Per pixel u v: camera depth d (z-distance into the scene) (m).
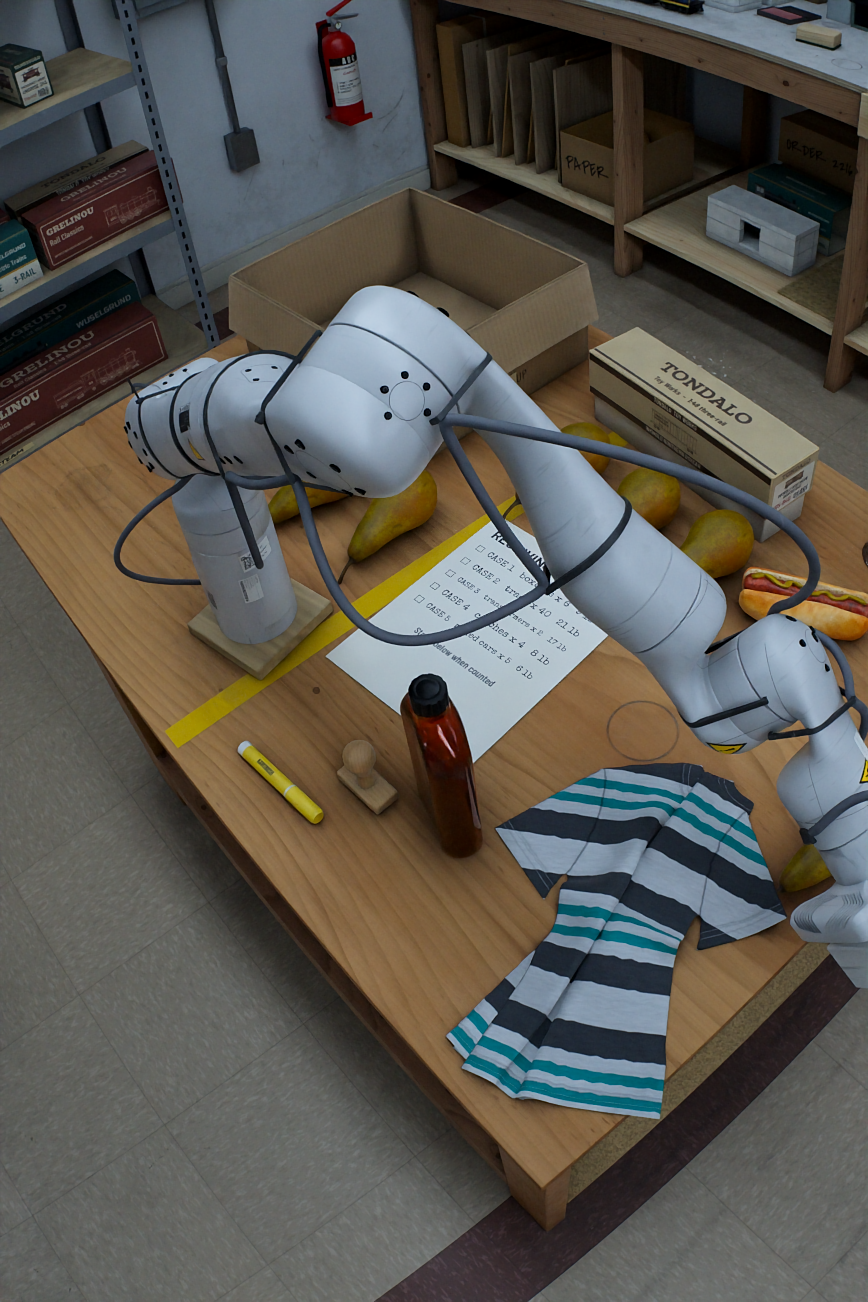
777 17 2.126
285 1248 1.436
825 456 2.411
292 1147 1.545
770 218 2.548
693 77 3.088
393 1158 1.522
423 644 0.610
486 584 1.176
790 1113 1.495
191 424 0.738
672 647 0.621
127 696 1.129
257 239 3.146
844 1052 1.545
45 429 2.619
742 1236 1.379
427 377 0.538
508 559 1.196
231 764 1.059
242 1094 1.607
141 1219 1.473
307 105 2.933
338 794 1.026
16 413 2.532
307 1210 1.475
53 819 1.977
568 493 0.588
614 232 2.867
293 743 1.069
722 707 0.656
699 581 0.620
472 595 1.167
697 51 2.137
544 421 0.577
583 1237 1.412
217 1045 1.665
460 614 1.152
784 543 1.176
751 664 0.640
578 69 2.748
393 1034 1.479
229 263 3.122
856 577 1.134
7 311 2.272
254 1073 1.630
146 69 2.100
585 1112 0.807
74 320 2.696
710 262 2.657
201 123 2.743
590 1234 1.414
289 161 3.032
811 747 0.641
